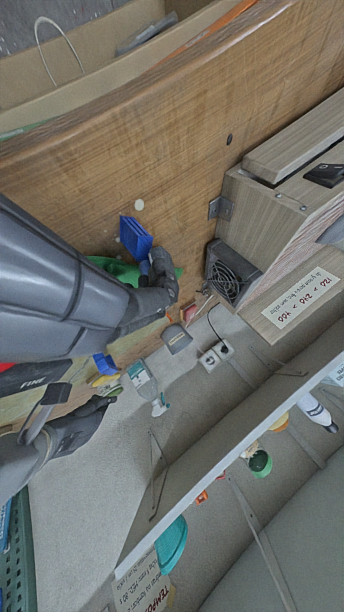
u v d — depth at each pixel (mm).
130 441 611
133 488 558
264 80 152
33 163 104
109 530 529
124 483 566
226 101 144
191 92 125
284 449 545
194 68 118
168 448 586
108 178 131
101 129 111
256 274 241
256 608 385
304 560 388
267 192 172
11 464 165
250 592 408
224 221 245
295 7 132
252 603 394
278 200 165
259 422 412
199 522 508
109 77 303
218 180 200
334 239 274
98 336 54
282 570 399
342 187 159
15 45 481
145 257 169
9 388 225
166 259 158
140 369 594
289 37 142
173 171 158
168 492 431
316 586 353
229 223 239
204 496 435
